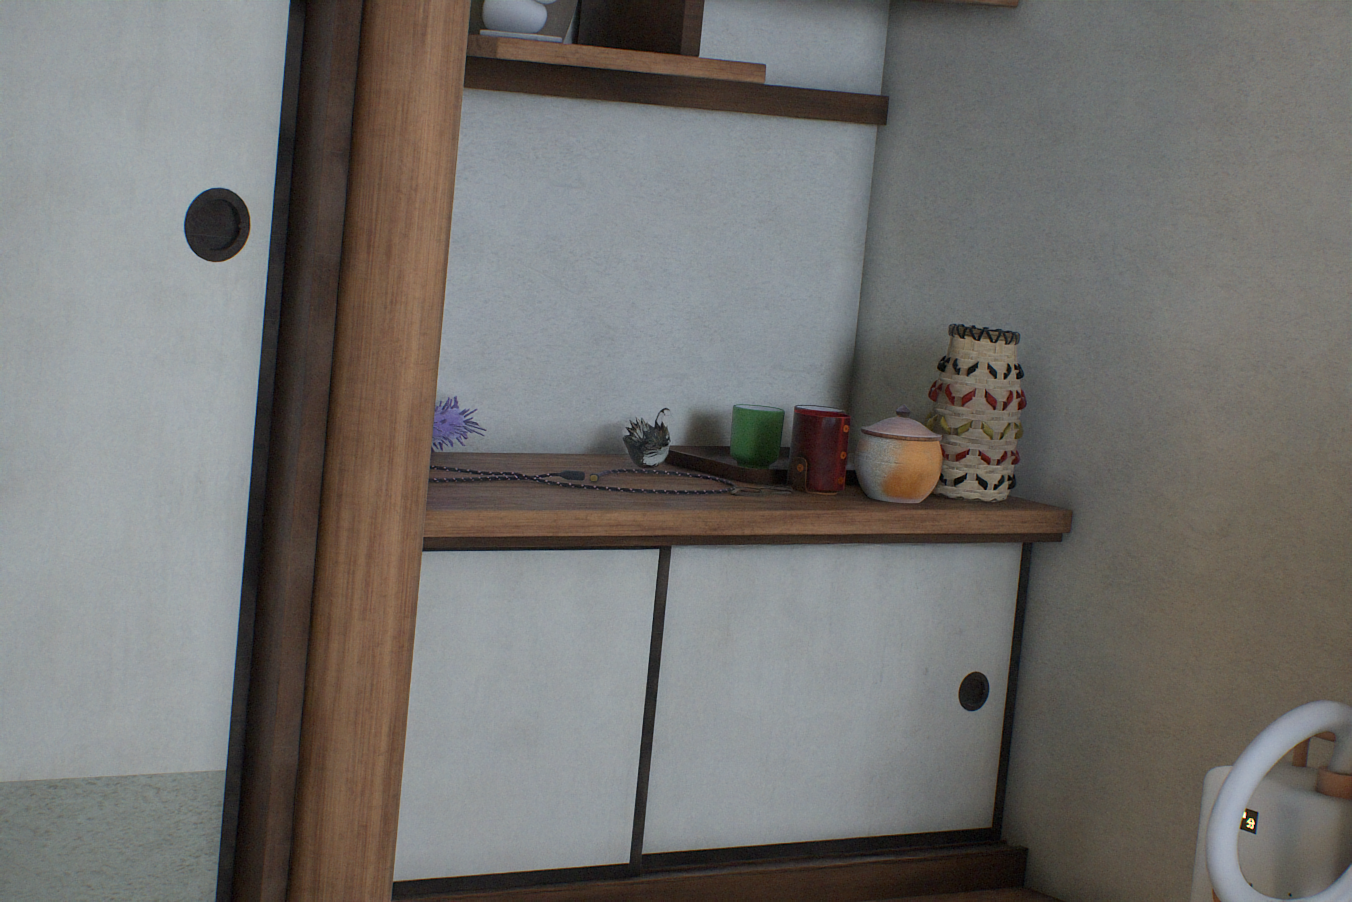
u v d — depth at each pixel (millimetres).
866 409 4651
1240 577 4090
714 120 4471
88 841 3161
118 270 3093
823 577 4177
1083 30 4316
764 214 4544
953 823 4369
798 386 4623
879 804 4288
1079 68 4321
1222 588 4113
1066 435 4334
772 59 4514
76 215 3059
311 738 3208
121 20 3057
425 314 3164
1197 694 4145
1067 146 4338
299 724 3219
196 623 3196
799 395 4627
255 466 3208
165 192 3109
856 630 4221
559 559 3892
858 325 4666
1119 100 4263
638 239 4426
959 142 4503
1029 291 4392
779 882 4138
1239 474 4093
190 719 3207
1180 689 4168
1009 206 4424
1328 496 3979
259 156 3162
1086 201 4309
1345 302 3961
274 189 3177
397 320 3149
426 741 3819
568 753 3941
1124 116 4256
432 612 3798
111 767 3164
